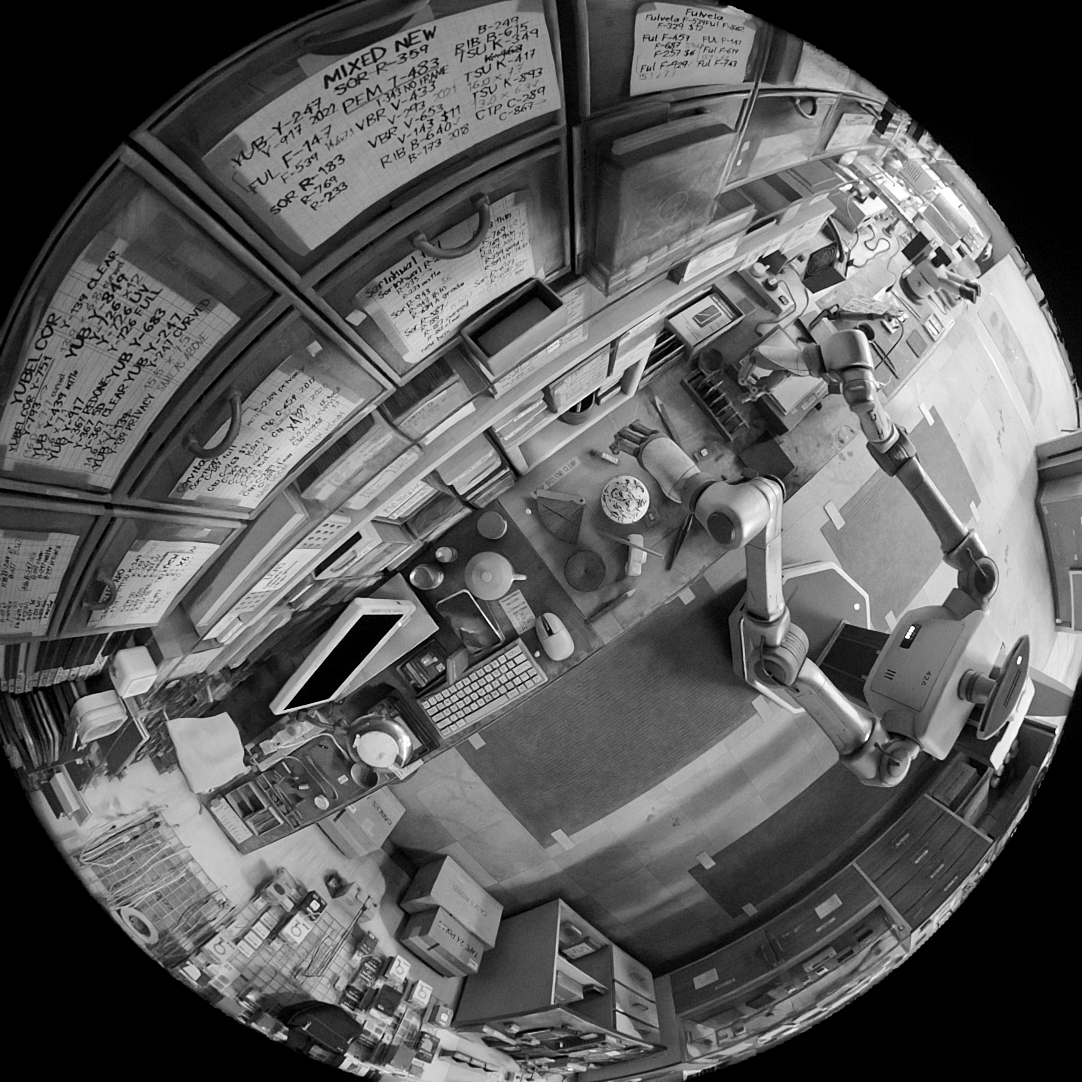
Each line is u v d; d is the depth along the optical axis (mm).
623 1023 962
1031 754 818
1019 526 1455
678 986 1329
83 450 158
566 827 1652
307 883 1149
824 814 1533
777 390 851
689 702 1633
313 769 981
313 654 698
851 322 900
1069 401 1295
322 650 695
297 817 977
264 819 985
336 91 102
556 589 948
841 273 679
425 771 1720
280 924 891
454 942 1244
